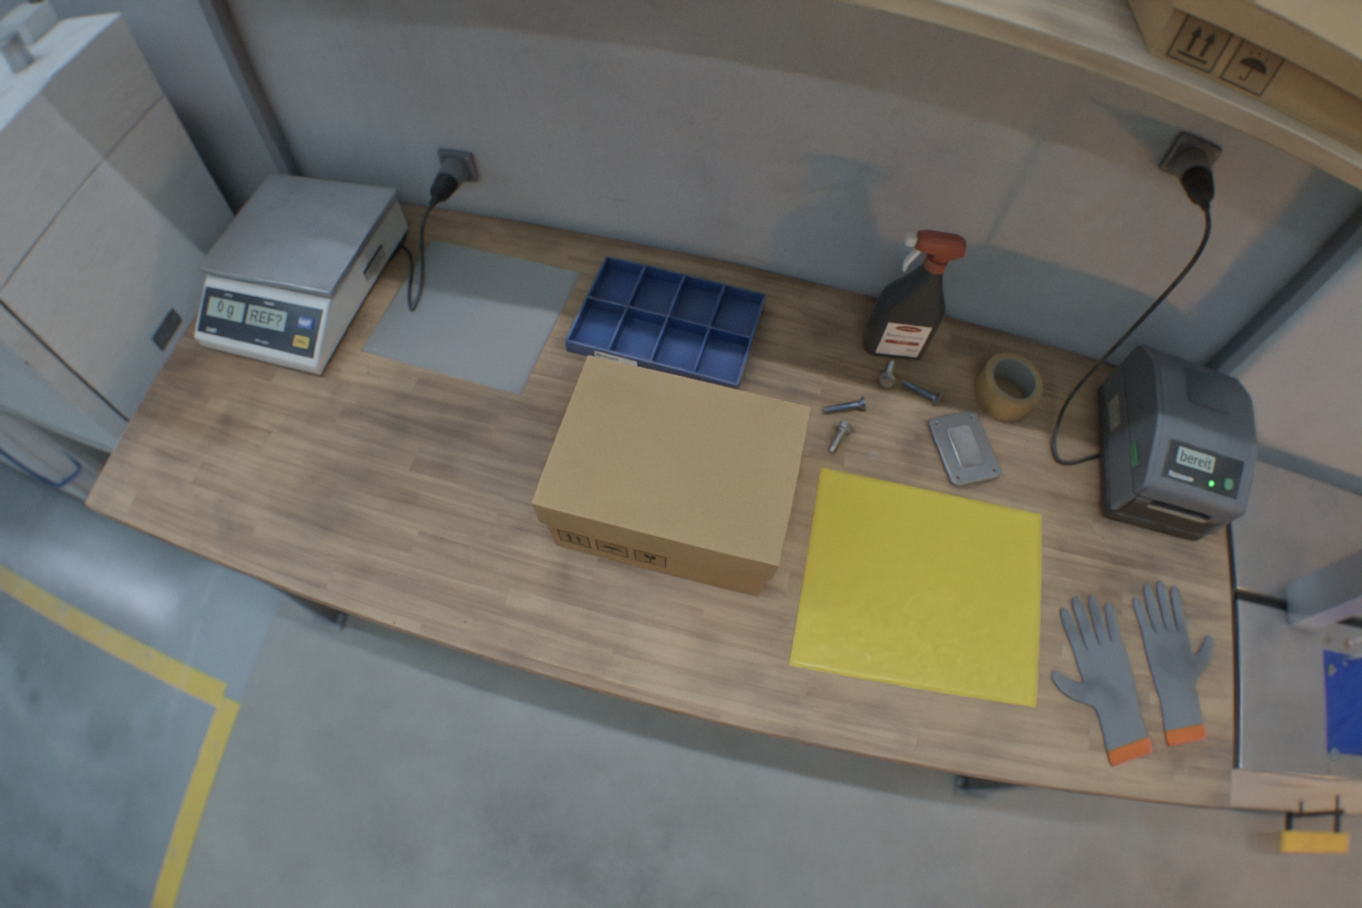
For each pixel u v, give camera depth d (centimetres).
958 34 74.6
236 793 152.1
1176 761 85.4
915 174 95.4
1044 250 100.3
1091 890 151.0
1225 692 90.1
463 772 160.5
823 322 116.7
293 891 142.8
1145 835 157.2
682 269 120.4
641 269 117.6
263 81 103.4
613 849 154.6
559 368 110.1
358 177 122.2
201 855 143.6
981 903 150.3
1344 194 71.7
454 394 107.1
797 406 90.3
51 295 88.6
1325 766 91.4
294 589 91.6
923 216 101.8
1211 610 96.2
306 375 107.6
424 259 111.5
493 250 120.9
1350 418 106.7
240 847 146.0
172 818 146.7
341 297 106.6
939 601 95.7
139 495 96.2
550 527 90.6
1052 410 111.4
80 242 91.7
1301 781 102.9
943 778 164.9
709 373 110.5
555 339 112.6
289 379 107.1
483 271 118.6
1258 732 94.6
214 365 107.8
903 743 86.7
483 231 123.0
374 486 99.4
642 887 150.8
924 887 152.3
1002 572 98.0
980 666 91.6
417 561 94.7
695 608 94.0
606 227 121.4
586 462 85.3
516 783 160.3
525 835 154.7
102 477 97.1
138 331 110.7
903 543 99.5
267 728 160.7
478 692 169.8
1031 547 100.0
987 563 98.6
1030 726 87.9
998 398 106.2
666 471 85.3
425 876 148.2
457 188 113.5
